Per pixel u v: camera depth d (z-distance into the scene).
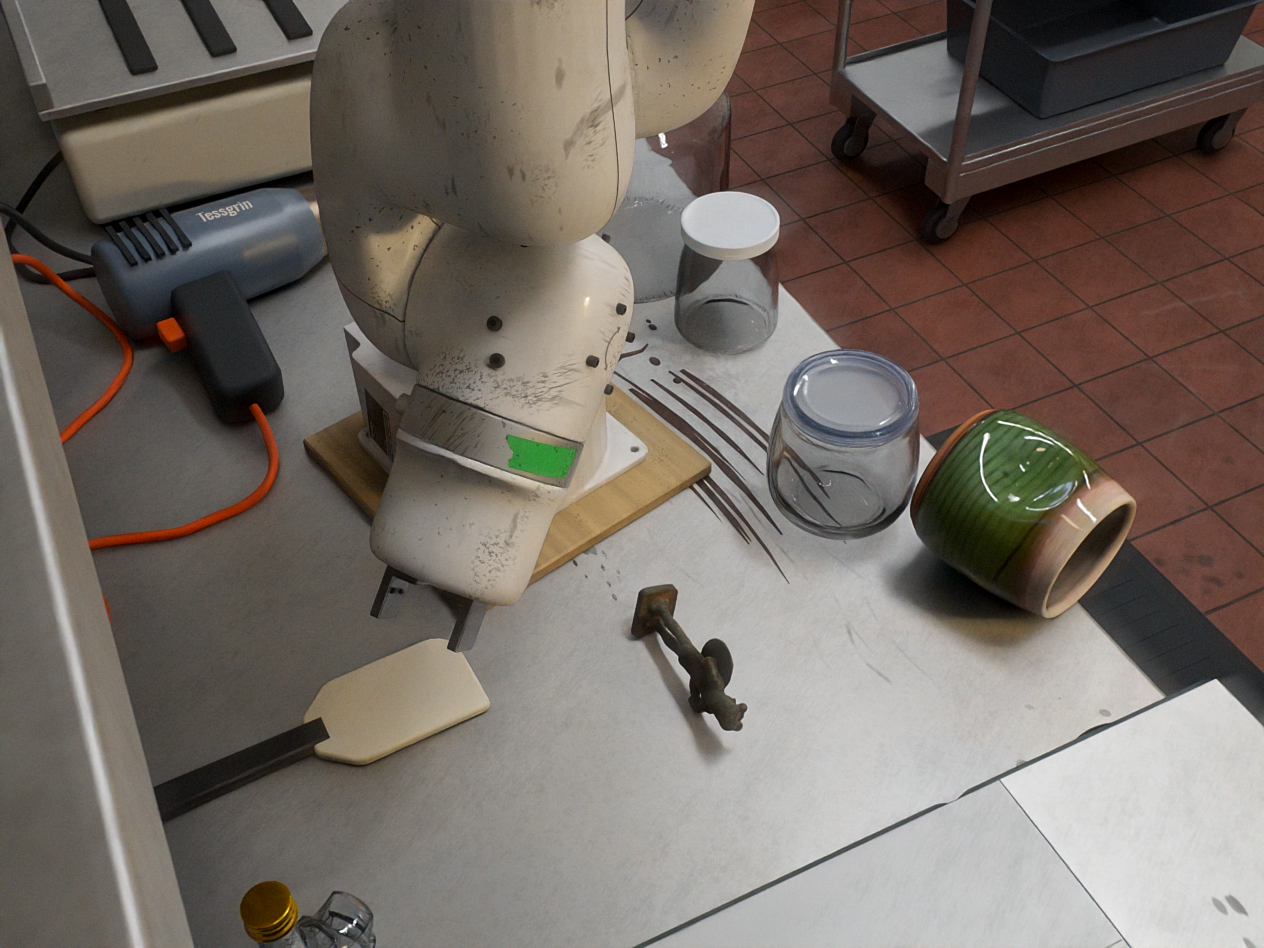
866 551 0.758
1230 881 0.399
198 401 0.859
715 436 0.827
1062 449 0.695
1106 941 0.387
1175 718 0.439
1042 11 2.641
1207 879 0.400
